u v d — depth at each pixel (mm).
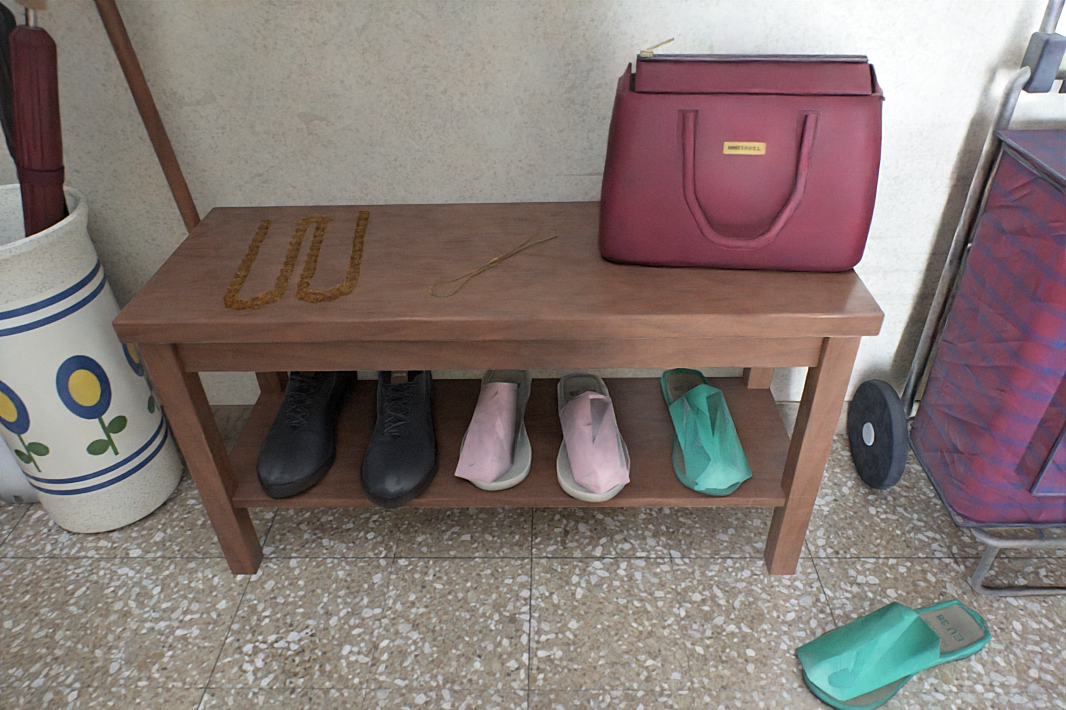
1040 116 948
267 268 875
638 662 926
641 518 1118
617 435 985
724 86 744
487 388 1037
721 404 1005
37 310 906
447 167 1004
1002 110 846
